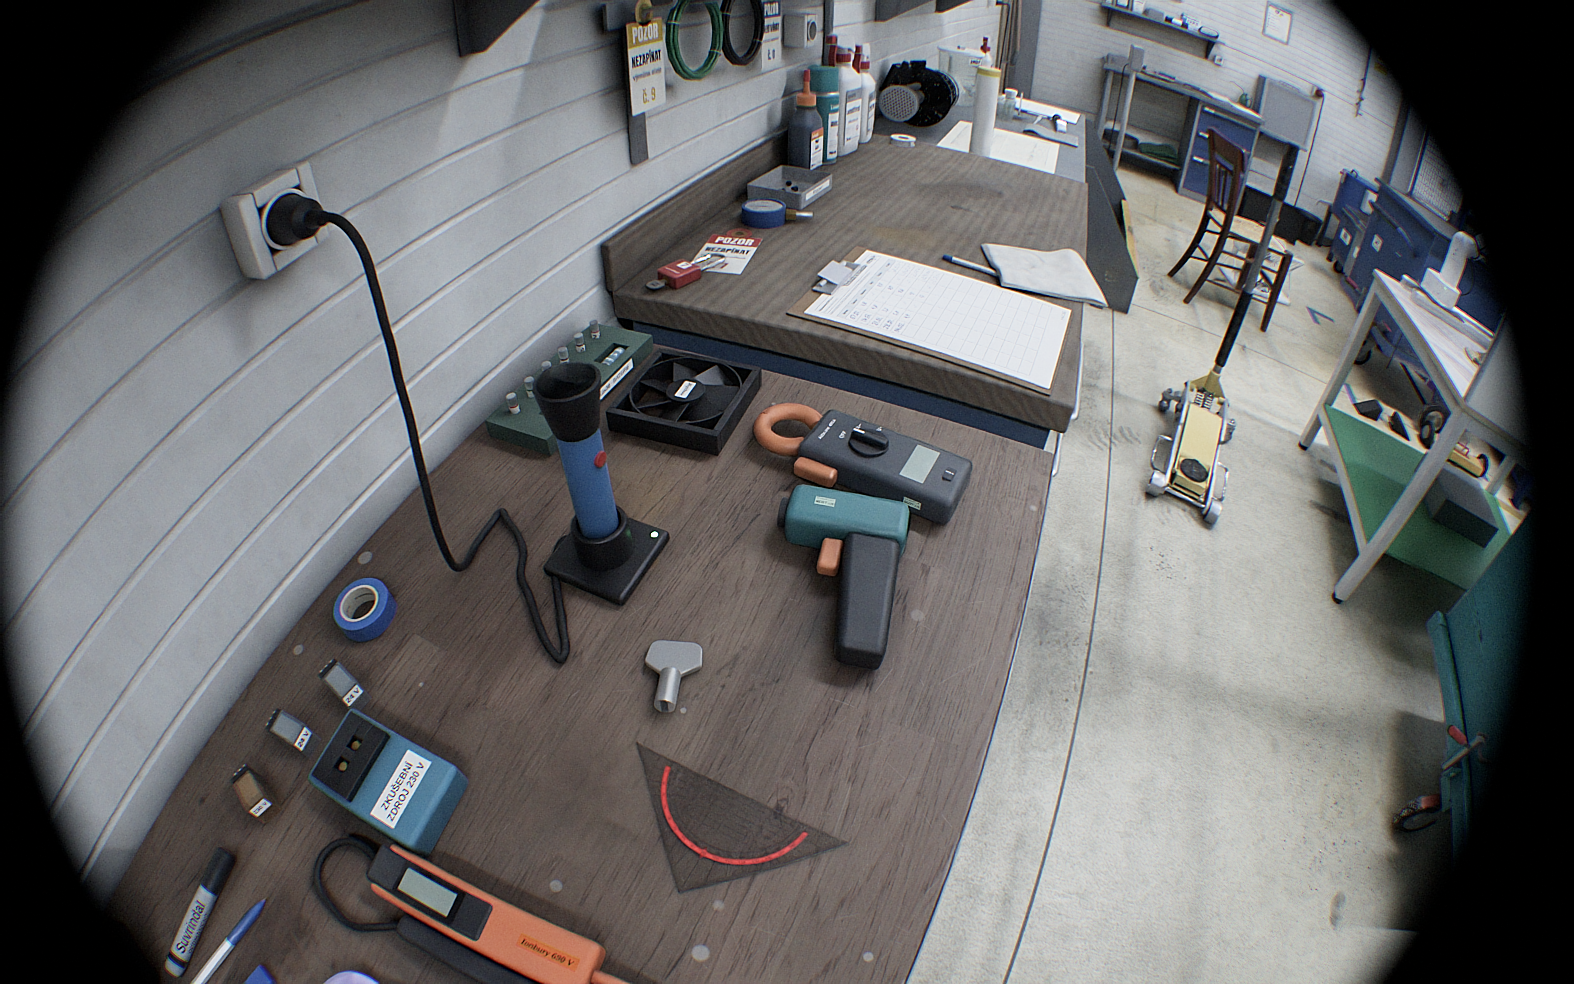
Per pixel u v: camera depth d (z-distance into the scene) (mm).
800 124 1073
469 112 520
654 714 475
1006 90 1759
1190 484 1798
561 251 739
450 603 537
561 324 791
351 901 358
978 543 583
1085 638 1538
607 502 512
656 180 861
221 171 318
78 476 282
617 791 434
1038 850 1193
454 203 557
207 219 327
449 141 516
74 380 261
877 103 1642
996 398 725
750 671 500
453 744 451
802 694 487
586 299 820
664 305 827
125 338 294
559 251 735
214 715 442
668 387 694
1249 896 1046
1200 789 1243
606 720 471
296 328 447
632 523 582
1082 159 1536
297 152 374
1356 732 1273
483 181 579
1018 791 1286
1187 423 1911
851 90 1157
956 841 408
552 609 536
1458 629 1028
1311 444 2087
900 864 399
